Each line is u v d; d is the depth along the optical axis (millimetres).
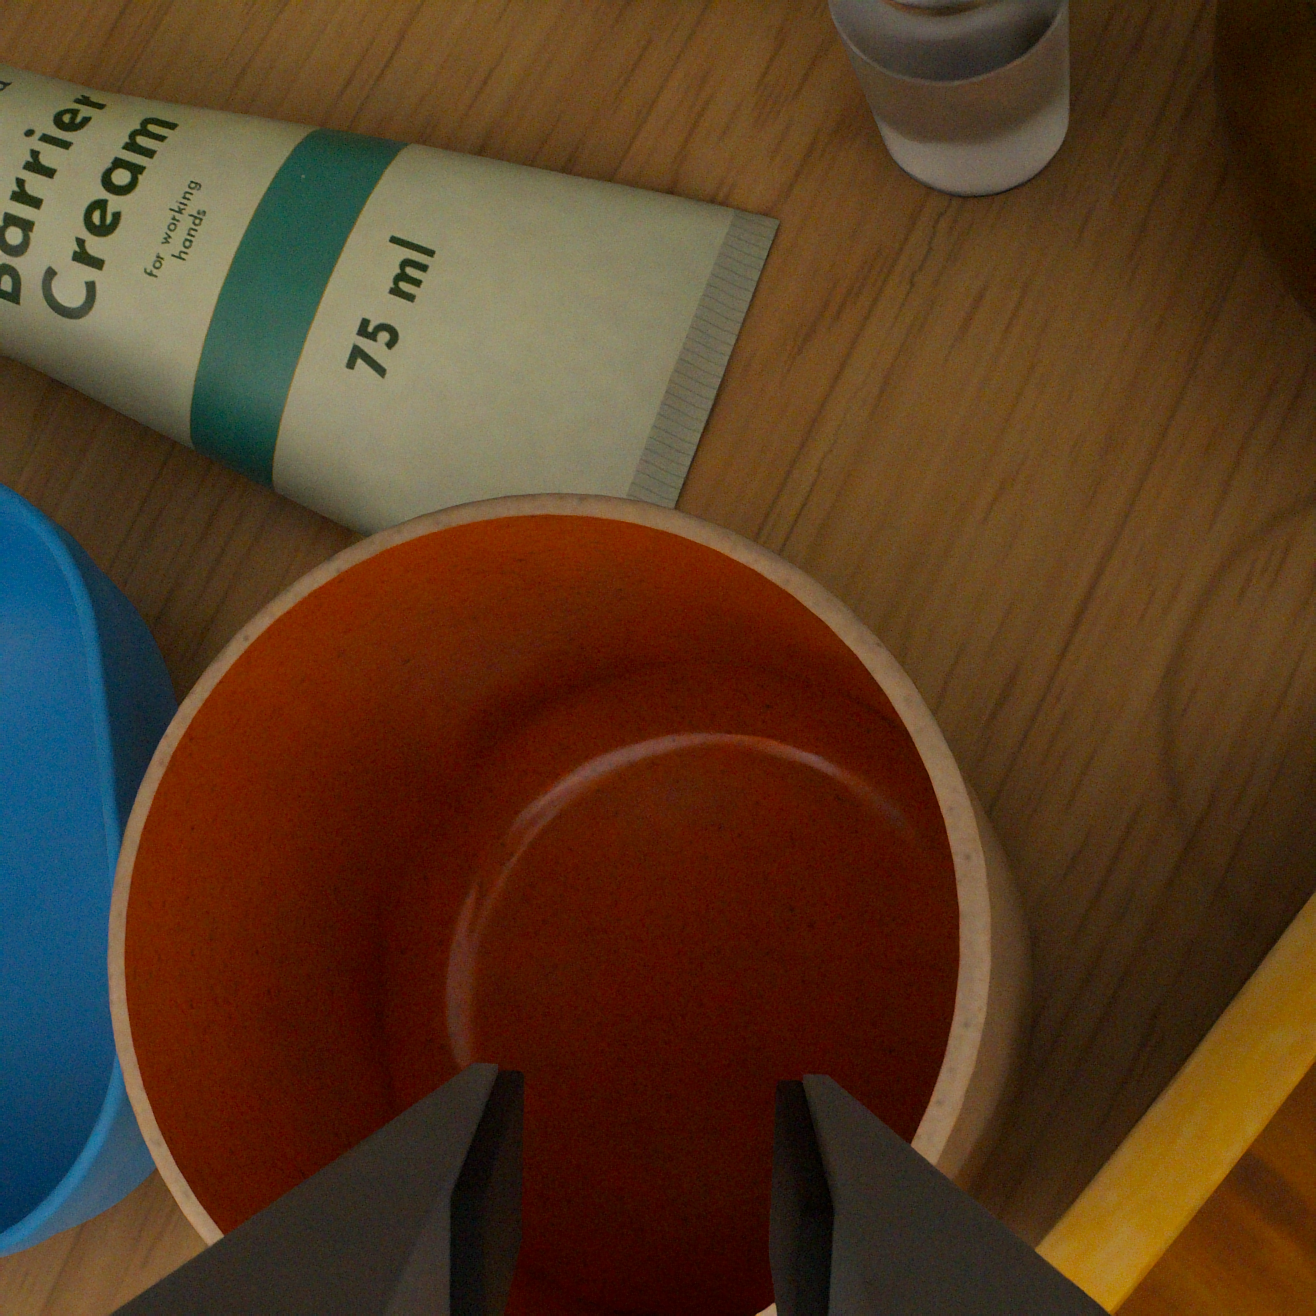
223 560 273
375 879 237
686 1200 239
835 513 255
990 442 252
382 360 252
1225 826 235
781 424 259
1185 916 233
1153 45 259
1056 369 252
